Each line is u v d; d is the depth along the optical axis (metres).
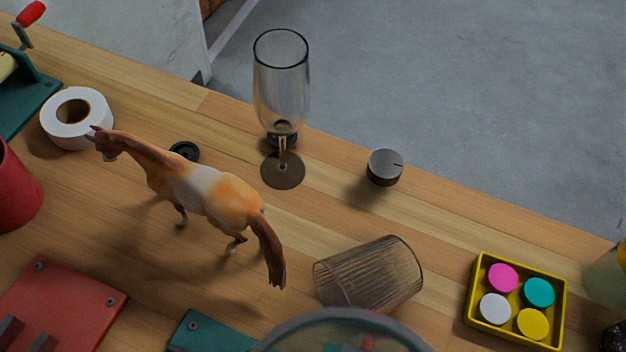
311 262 0.591
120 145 0.492
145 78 0.729
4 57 0.664
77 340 0.523
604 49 2.085
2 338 0.500
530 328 0.544
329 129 1.814
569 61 2.041
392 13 2.150
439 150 1.784
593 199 1.703
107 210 0.616
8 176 0.544
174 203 0.561
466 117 1.868
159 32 1.486
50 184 0.631
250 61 1.973
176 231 0.605
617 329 0.527
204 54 1.798
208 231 0.606
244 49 2.005
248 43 2.023
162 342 0.537
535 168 1.760
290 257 0.593
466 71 1.990
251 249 0.596
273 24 2.086
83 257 0.583
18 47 0.686
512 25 2.140
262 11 2.125
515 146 1.806
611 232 1.640
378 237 0.611
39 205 0.610
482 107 1.896
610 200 1.703
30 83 0.706
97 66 0.737
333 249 0.600
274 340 0.271
